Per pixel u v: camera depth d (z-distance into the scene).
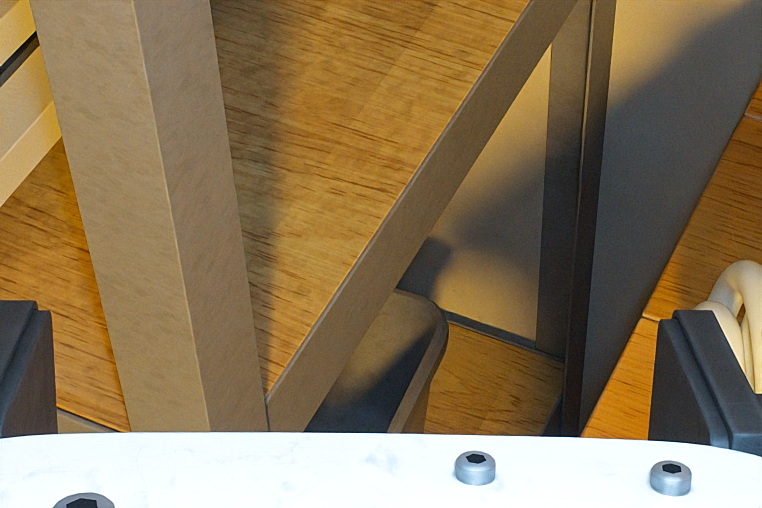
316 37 0.742
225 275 0.532
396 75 0.724
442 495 0.162
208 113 0.486
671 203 0.980
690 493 0.165
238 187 0.681
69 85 0.464
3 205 0.678
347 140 0.697
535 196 1.028
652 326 0.650
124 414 0.605
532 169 1.013
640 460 0.170
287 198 0.676
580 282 1.015
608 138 0.967
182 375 0.543
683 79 0.912
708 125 0.926
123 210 0.494
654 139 0.951
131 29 0.435
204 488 0.162
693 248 0.677
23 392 0.216
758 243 0.678
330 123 0.705
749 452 0.202
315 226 0.665
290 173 0.685
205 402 0.549
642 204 0.991
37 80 0.671
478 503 0.161
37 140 0.660
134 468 0.166
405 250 0.698
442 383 1.093
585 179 0.944
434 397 1.085
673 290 0.663
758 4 0.857
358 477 0.165
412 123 0.703
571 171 0.981
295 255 0.655
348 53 0.735
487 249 1.083
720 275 0.611
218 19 0.753
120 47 0.442
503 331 1.134
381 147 0.694
